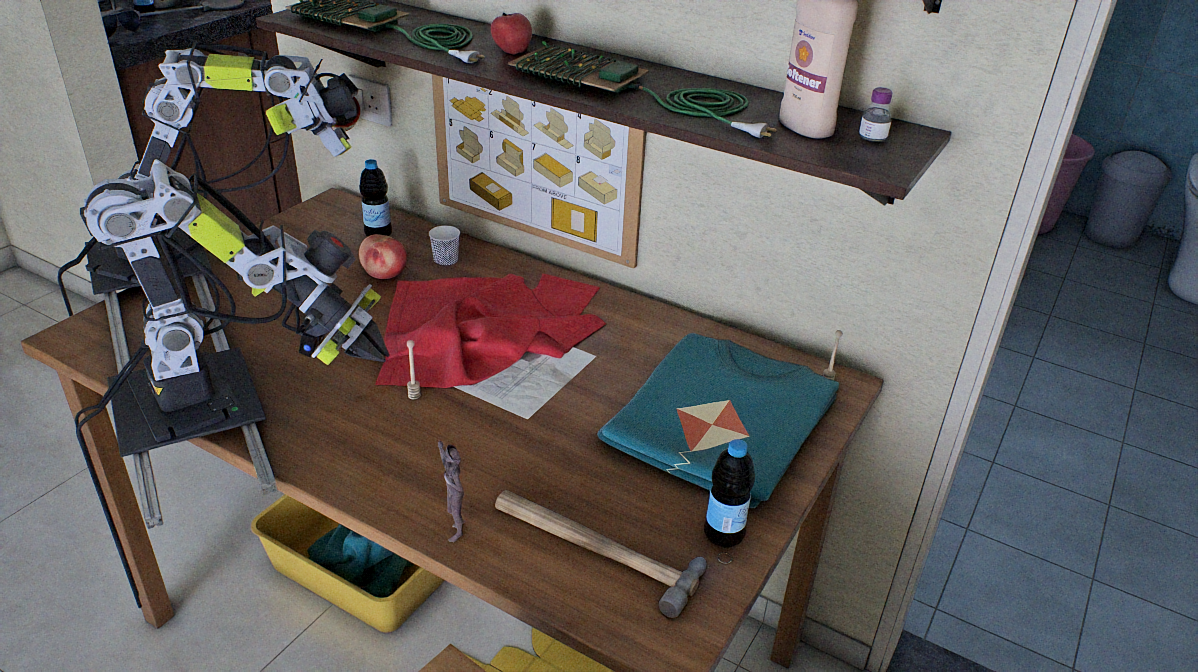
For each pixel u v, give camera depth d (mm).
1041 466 2614
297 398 1538
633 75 1501
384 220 1958
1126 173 3531
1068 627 2160
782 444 1433
